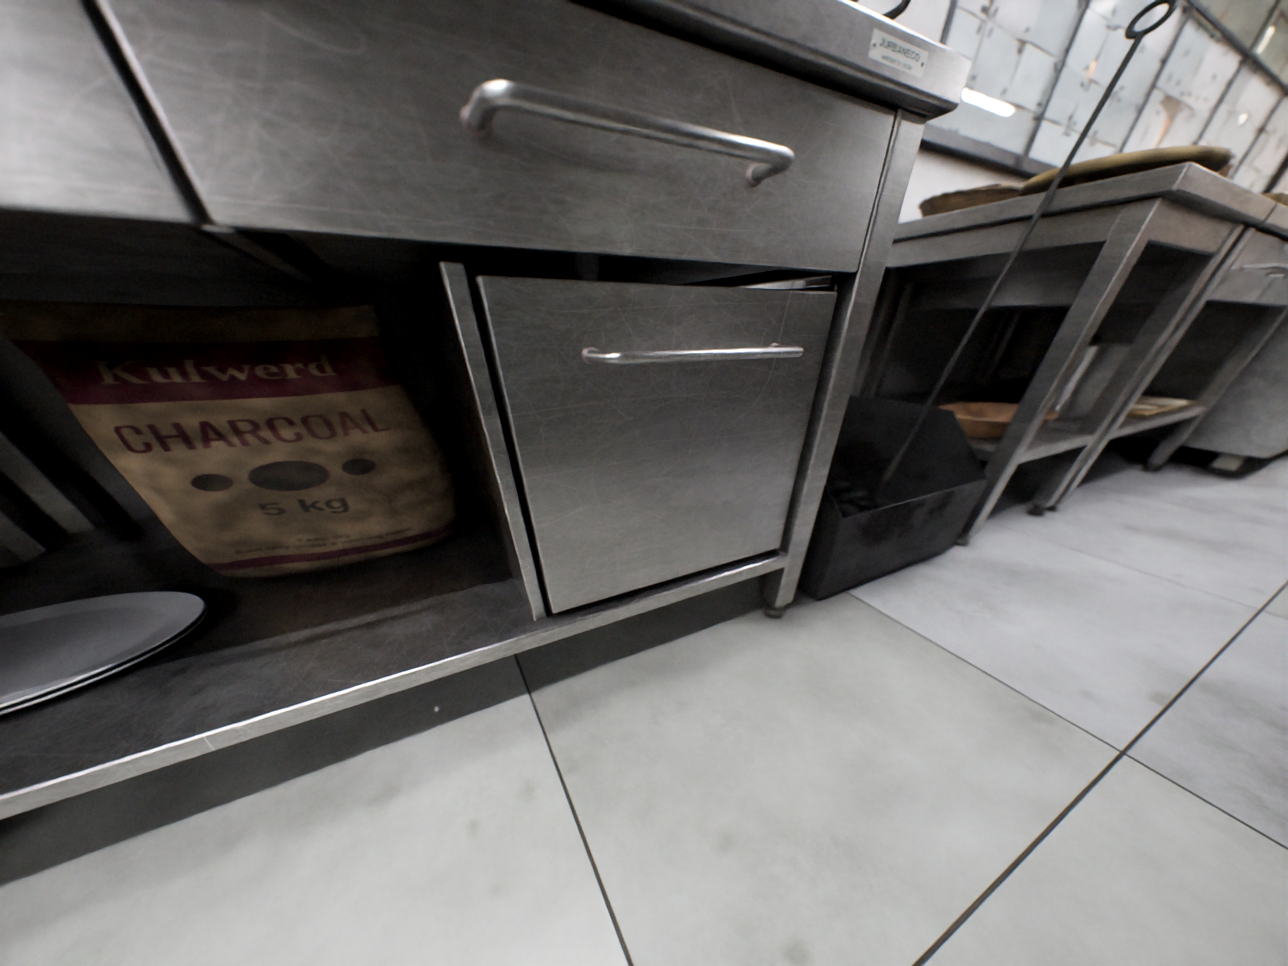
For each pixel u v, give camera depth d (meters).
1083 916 0.364
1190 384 1.384
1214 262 0.777
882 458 1.014
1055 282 1.035
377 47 0.207
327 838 0.422
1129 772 0.482
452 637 0.475
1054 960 0.339
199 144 0.198
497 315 0.304
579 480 0.411
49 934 0.355
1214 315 1.303
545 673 0.622
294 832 0.427
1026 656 0.652
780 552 0.649
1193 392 1.383
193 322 0.437
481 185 0.252
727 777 0.478
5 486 0.696
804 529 0.620
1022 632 0.703
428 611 0.519
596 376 0.363
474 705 0.570
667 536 0.512
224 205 0.212
